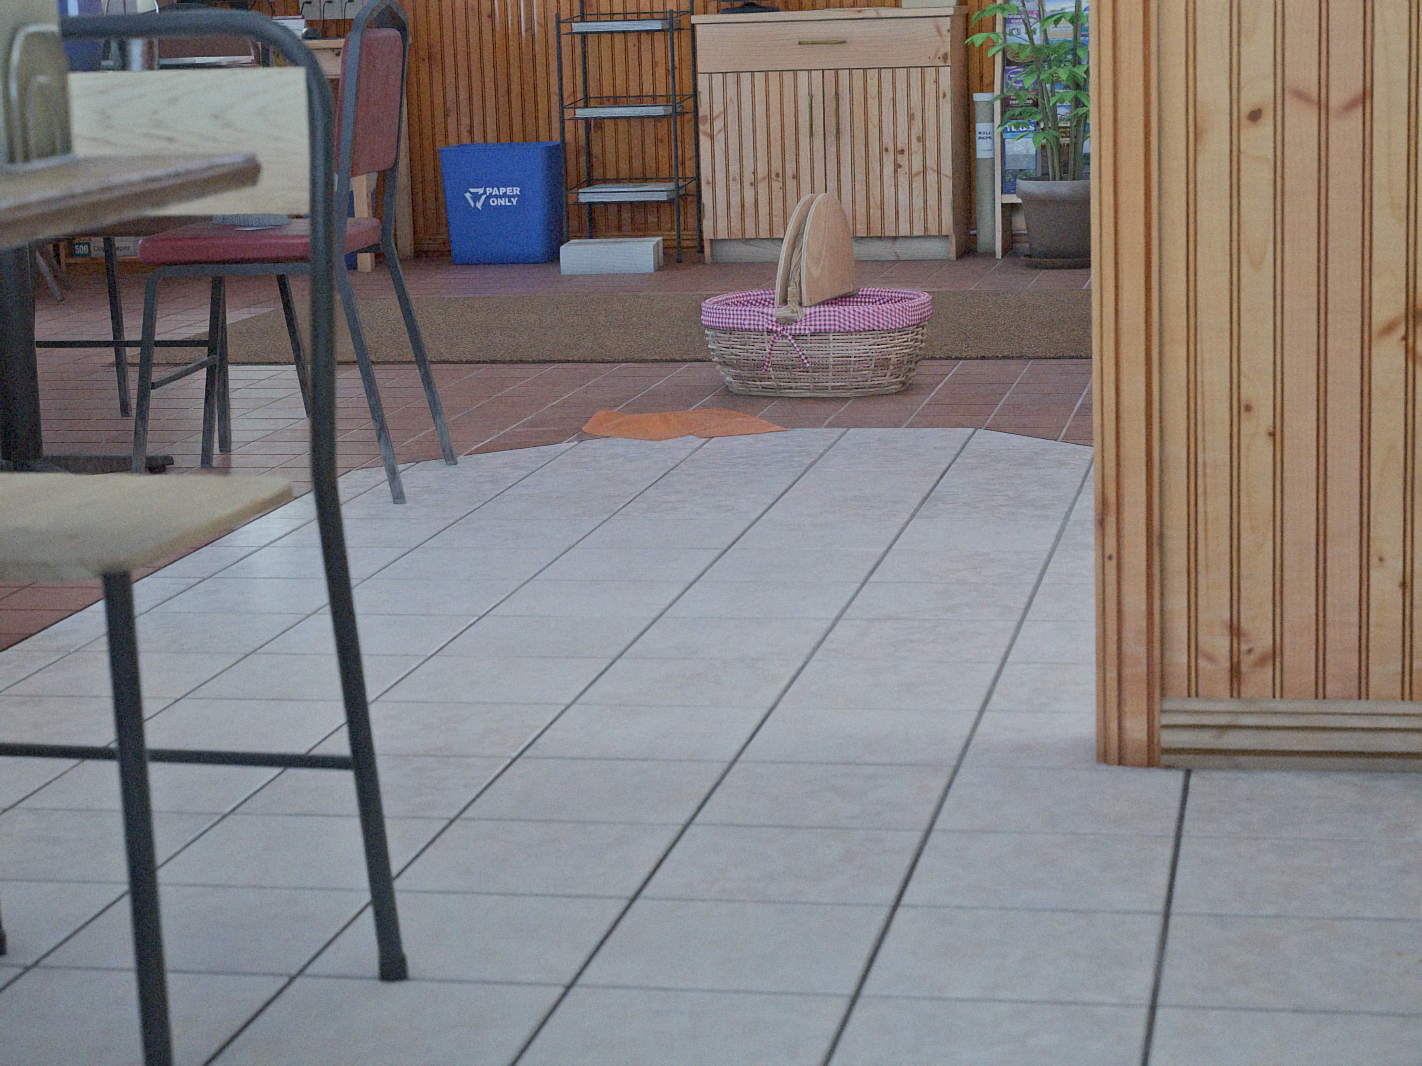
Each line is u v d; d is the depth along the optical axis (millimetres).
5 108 1891
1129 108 3053
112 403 6449
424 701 3594
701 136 9238
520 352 7066
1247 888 2745
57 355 7401
